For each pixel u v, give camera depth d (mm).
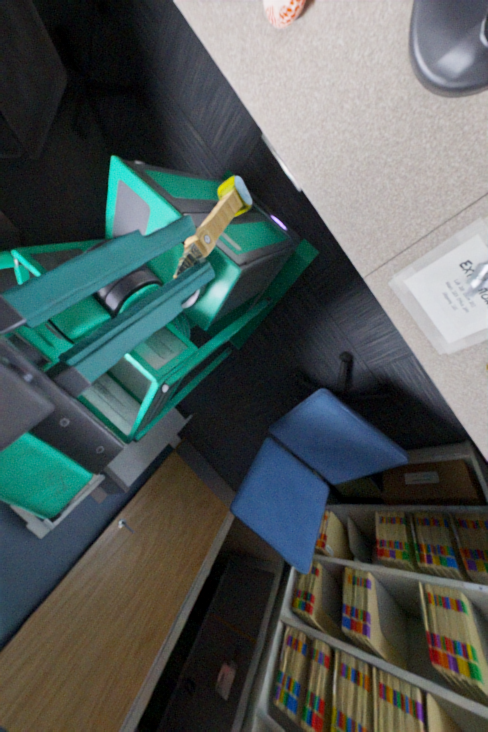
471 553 873
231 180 176
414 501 1161
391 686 756
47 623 1511
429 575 888
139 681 1669
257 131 950
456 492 1055
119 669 1631
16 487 98
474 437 493
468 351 421
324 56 324
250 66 364
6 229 2036
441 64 271
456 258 365
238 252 558
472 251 353
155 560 2016
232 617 3167
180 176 648
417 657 958
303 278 1161
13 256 526
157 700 4341
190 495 2433
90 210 1590
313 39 321
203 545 2317
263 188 1043
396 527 1106
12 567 1604
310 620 1071
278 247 743
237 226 656
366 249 414
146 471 2391
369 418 1397
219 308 598
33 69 810
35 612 1501
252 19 338
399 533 1083
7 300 94
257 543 3336
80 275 110
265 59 353
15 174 1757
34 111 896
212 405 2098
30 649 1431
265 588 3179
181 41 917
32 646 1440
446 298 396
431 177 335
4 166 1769
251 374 1670
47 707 1387
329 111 349
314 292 1171
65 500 113
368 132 341
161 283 453
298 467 1184
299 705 886
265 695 950
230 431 2177
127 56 1029
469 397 458
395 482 1290
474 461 1091
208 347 680
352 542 1291
